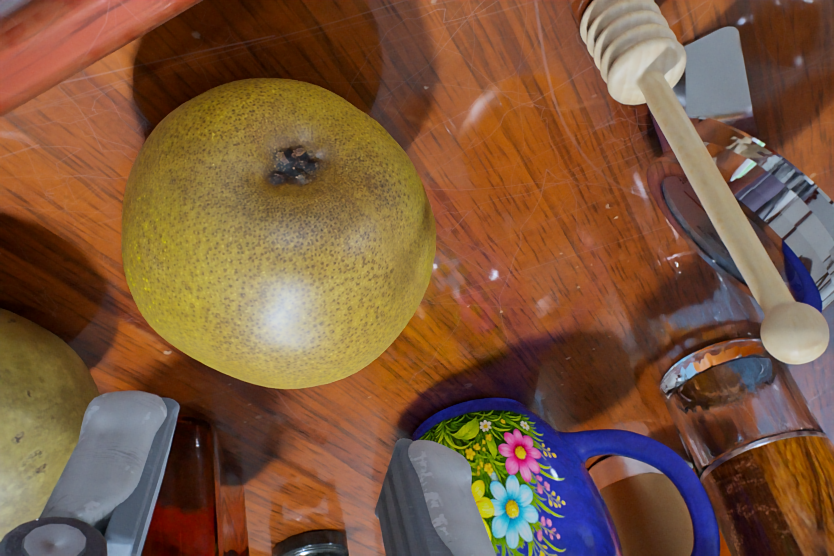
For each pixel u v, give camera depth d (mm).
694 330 386
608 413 439
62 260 264
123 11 168
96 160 235
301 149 188
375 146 194
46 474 240
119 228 258
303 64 224
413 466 140
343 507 463
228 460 392
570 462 370
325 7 212
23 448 233
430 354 355
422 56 230
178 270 184
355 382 360
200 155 180
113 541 106
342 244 182
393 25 220
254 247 177
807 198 222
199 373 330
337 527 484
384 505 147
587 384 408
